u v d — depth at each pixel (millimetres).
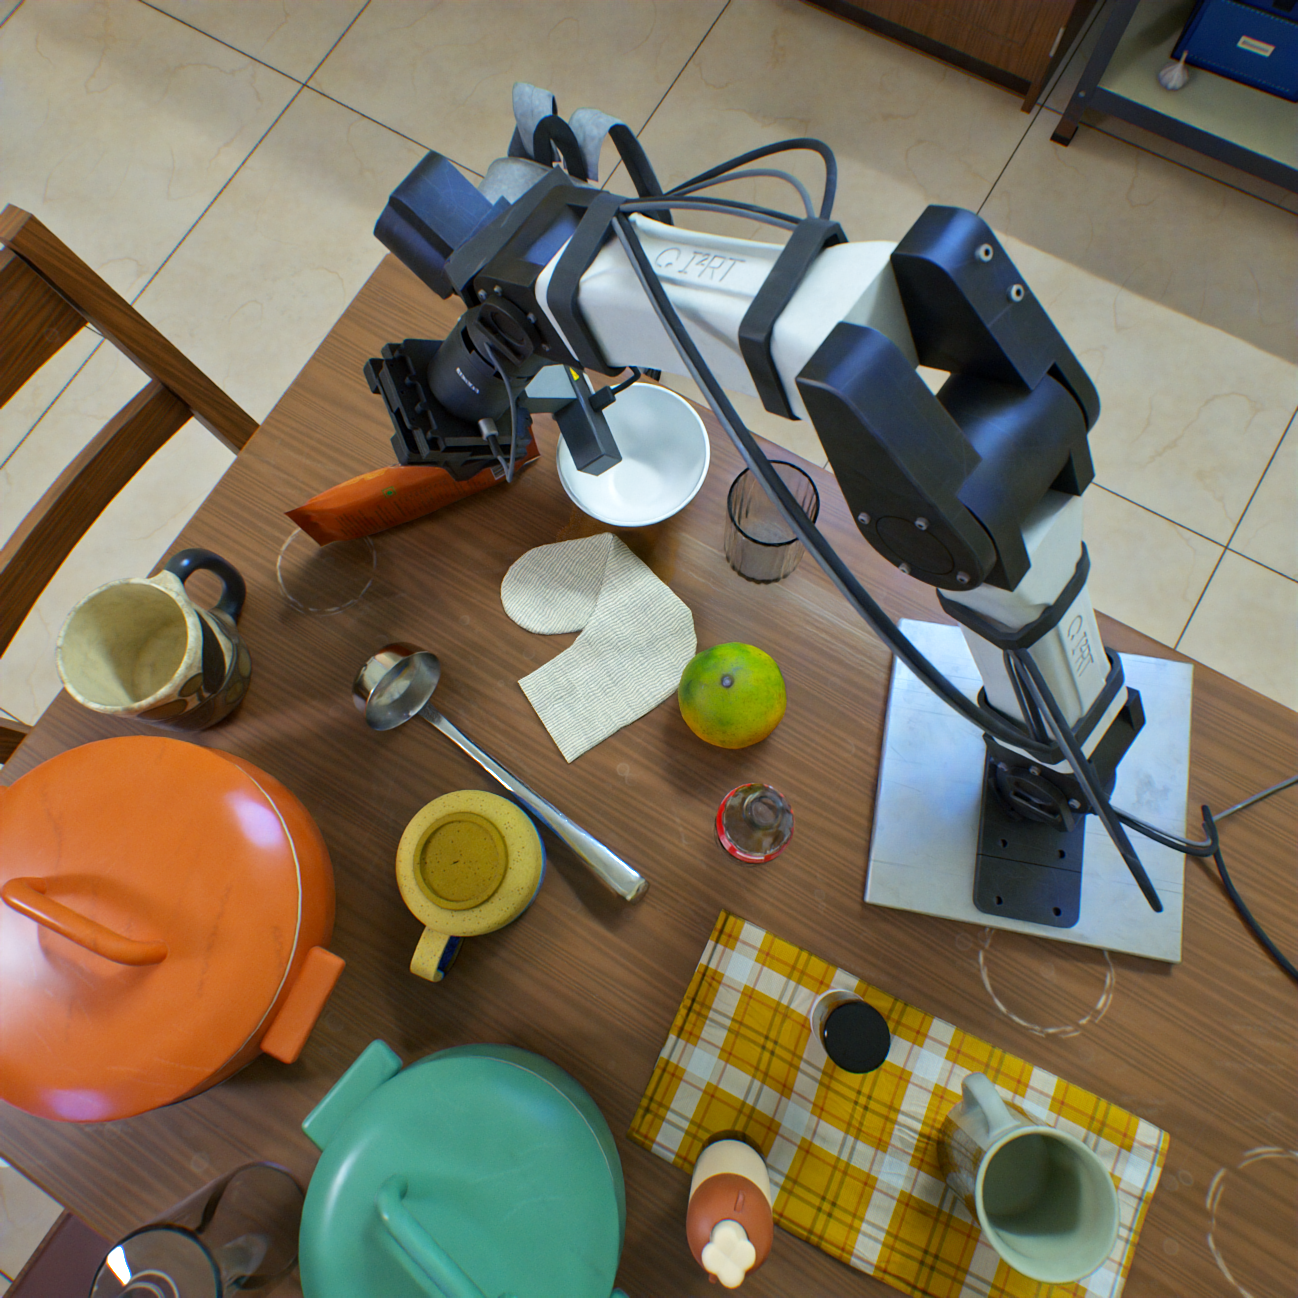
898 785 716
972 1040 682
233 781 638
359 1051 701
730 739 696
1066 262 1675
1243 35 1520
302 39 1867
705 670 695
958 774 716
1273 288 1644
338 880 731
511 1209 567
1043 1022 684
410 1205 569
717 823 636
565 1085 623
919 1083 676
